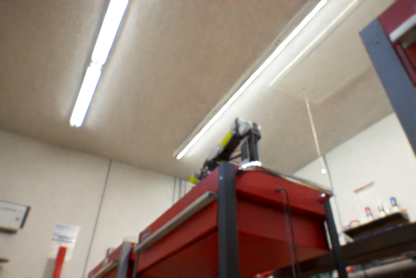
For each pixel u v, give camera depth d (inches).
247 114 157.93
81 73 137.27
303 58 127.87
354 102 149.44
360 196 156.50
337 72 133.76
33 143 175.63
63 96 149.39
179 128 168.27
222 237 30.40
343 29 116.65
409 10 18.33
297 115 157.91
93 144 182.02
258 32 118.85
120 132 172.08
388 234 40.95
